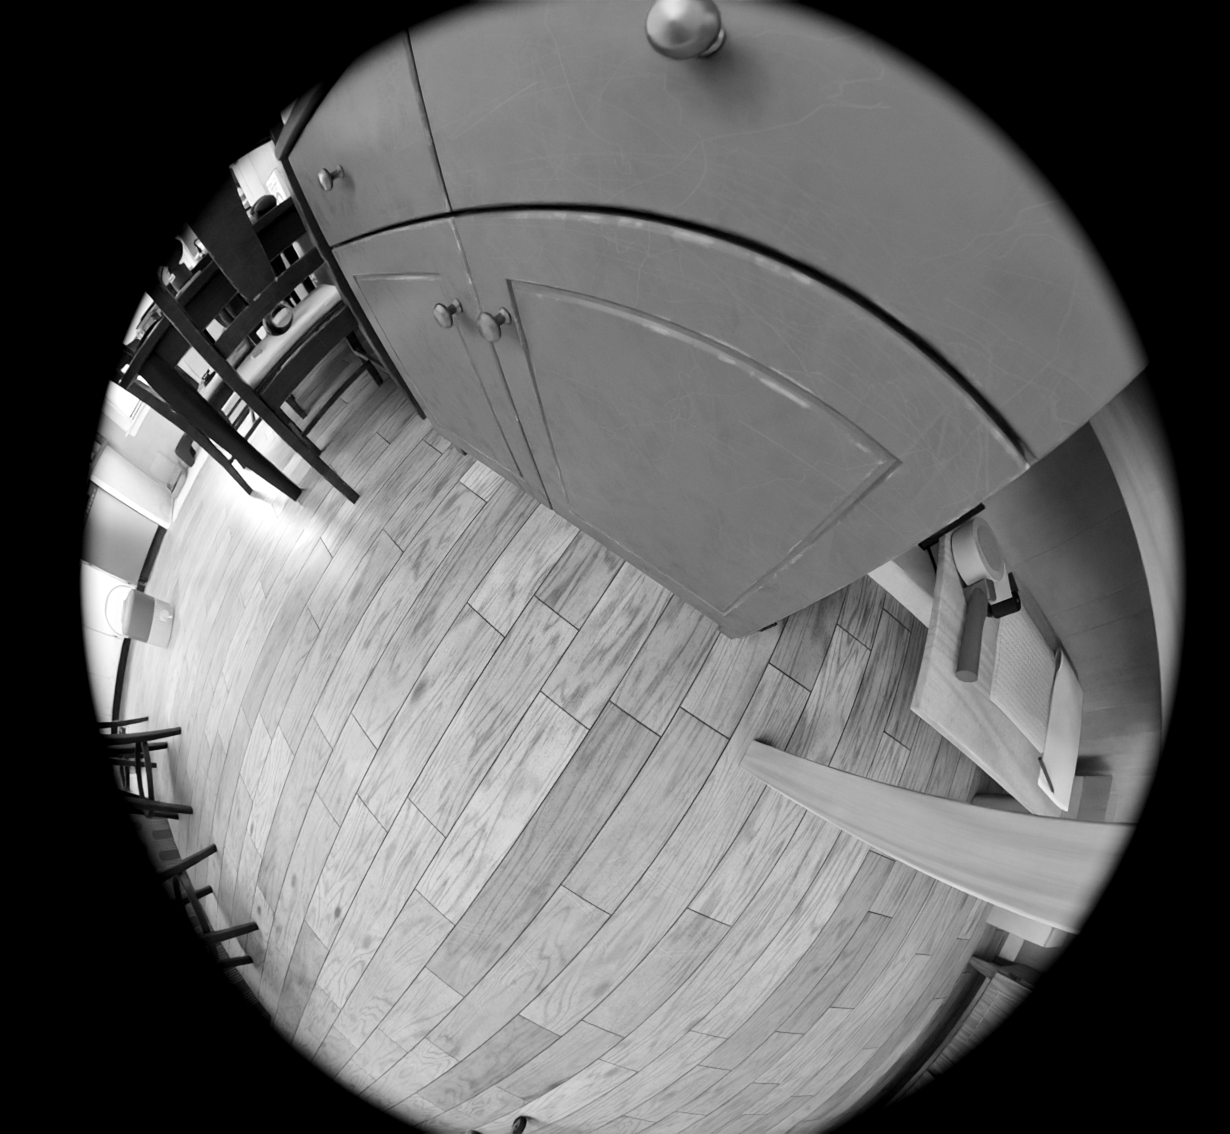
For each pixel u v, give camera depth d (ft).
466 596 2.138
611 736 1.884
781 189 0.222
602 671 2.011
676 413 0.725
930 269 0.186
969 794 1.597
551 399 0.975
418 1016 0.870
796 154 0.170
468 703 1.905
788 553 0.884
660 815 1.725
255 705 1.665
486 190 0.374
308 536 2.267
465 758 1.785
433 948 1.225
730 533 0.999
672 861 1.620
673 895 1.533
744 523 0.911
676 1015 1.130
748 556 1.036
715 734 1.896
